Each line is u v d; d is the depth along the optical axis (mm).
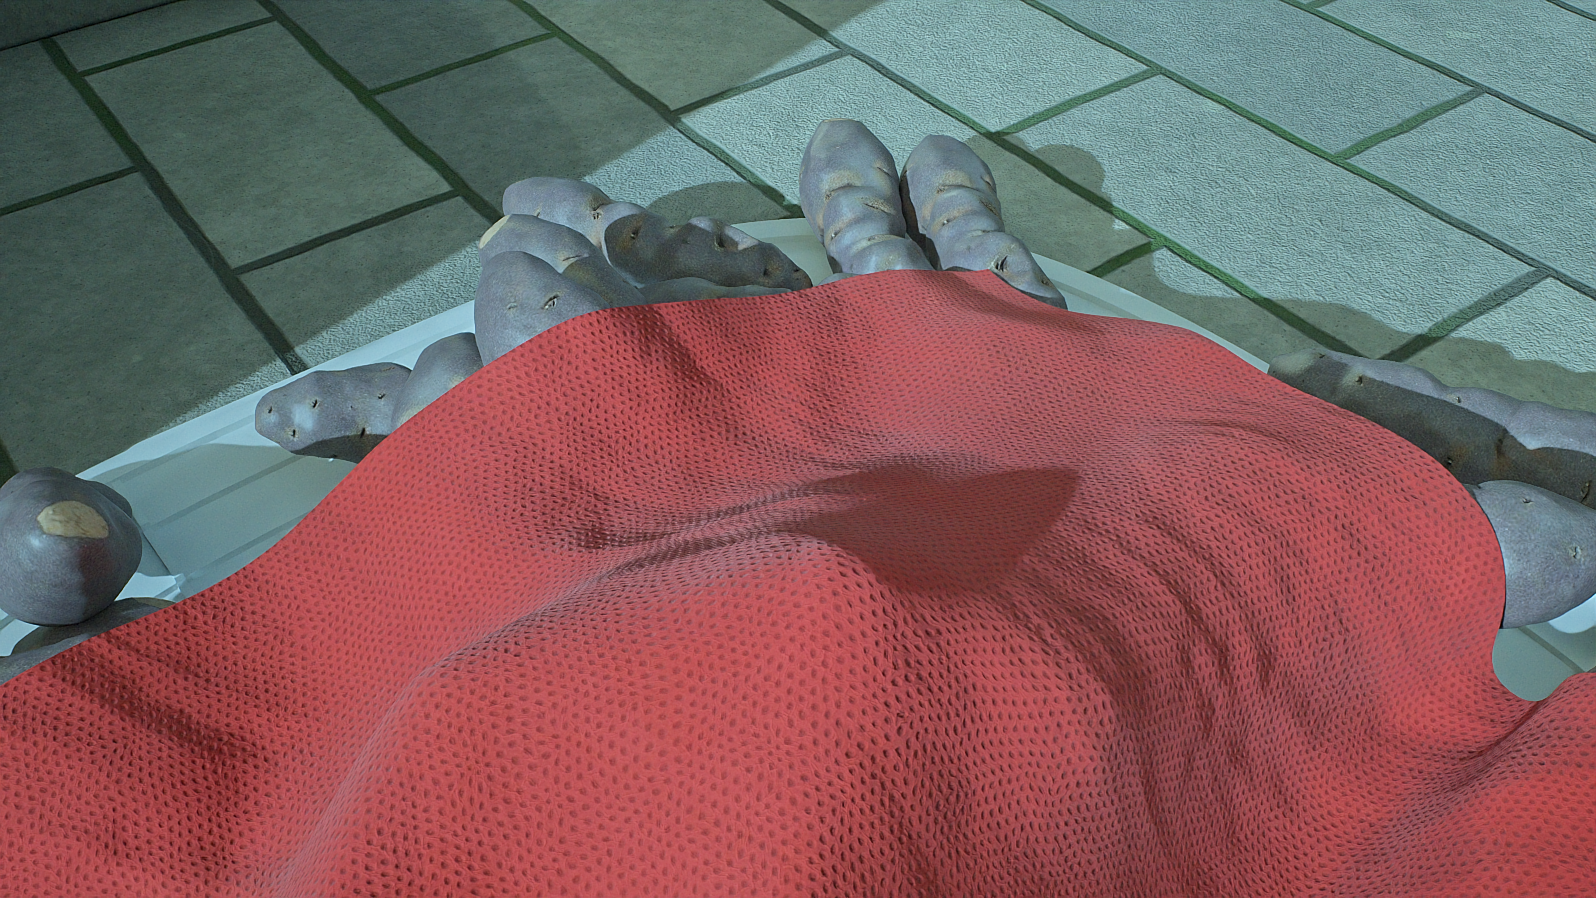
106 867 328
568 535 365
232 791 344
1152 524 341
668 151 659
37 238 617
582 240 467
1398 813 354
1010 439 394
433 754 275
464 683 283
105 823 331
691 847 260
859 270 514
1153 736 311
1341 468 375
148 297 585
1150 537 337
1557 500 378
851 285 473
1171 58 714
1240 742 341
